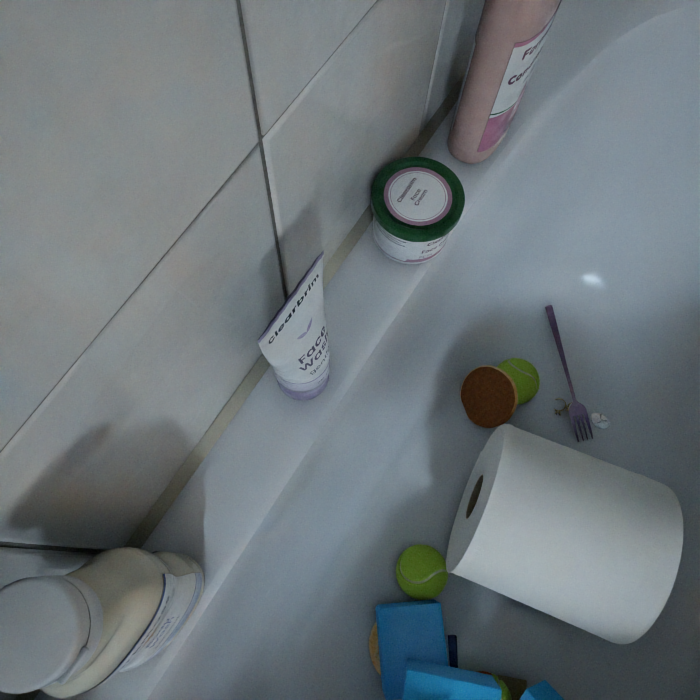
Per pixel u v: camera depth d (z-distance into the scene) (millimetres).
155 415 325
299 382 392
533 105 541
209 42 200
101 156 182
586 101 629
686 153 742
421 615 728
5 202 159
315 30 259
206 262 284
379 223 441
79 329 220
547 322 920
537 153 618
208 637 438
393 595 787
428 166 452
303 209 360
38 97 151
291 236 366
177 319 288
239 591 457
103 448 290
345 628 770
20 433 223
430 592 738
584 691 755
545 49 563
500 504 644
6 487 232
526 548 639
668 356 900
